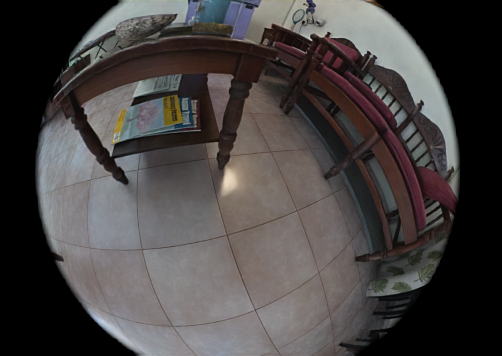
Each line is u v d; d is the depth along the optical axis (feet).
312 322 0.833
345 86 1.432
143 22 0.240
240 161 1.858
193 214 1.335
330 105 3.309
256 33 4.132
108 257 0.679
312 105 3.727
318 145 2.677
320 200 1.921
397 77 1.005
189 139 1.212
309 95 2.142
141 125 1.071
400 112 1.419
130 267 0.771
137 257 0.873
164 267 0.942
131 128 1.016
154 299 0.681
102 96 1.709
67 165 0.719
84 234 0.592
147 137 1.082
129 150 0.952
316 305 1.013
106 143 1.304
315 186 2.035
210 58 0.545
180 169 1.545
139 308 0.508
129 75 0.392
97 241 0.686
